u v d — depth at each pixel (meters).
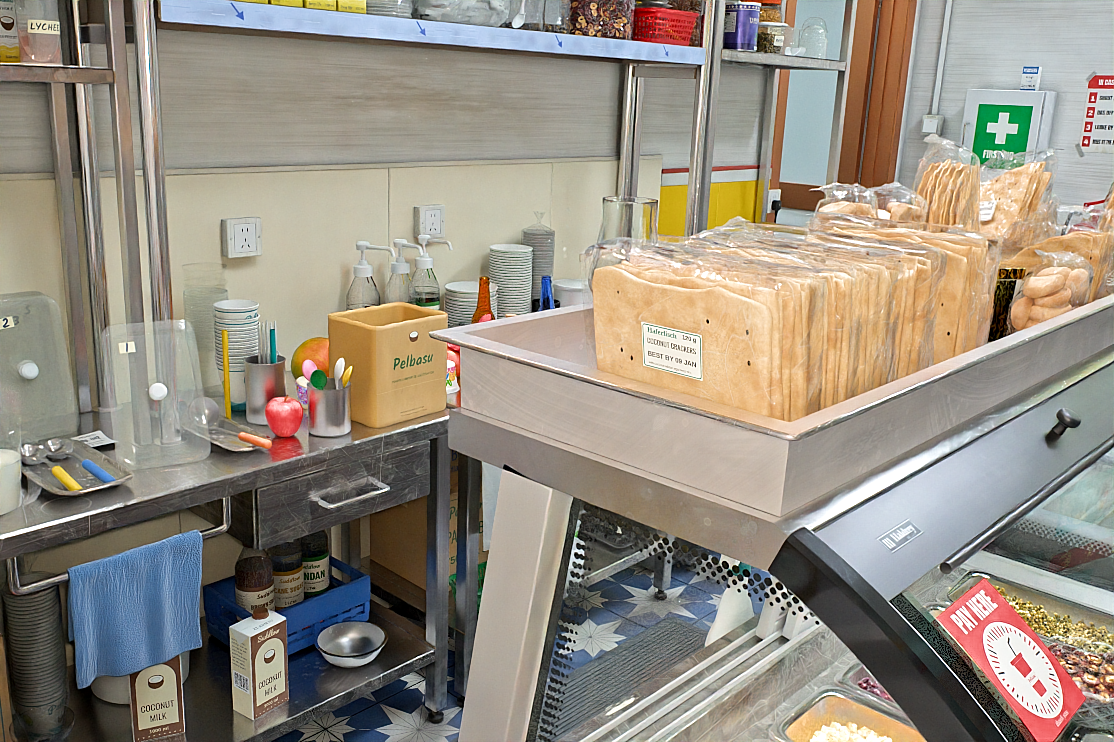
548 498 0.821
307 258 2.435
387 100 2.519
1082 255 1.205
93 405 2.124
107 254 2.080
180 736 1.961
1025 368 1.010
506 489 0.854
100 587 1.666
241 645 1.989
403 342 2.072
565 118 2.998
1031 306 1.148
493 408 0.865
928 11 4.499
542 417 0.826
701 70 2.924
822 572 0.653
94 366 2.084
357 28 2.039
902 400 0.798
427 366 2.140
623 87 3.124
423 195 2.655
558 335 0.969
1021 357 0.993
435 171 2.668
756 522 0.688
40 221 1.971
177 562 1.764
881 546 0.701
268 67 2.265
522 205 2.931
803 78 4.782
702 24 2.895
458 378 2.444
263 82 2.263
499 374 0.852
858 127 4.622
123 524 1.665
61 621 1.896
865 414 0.752
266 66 2.261
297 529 1.932
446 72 2.636
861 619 0.640
